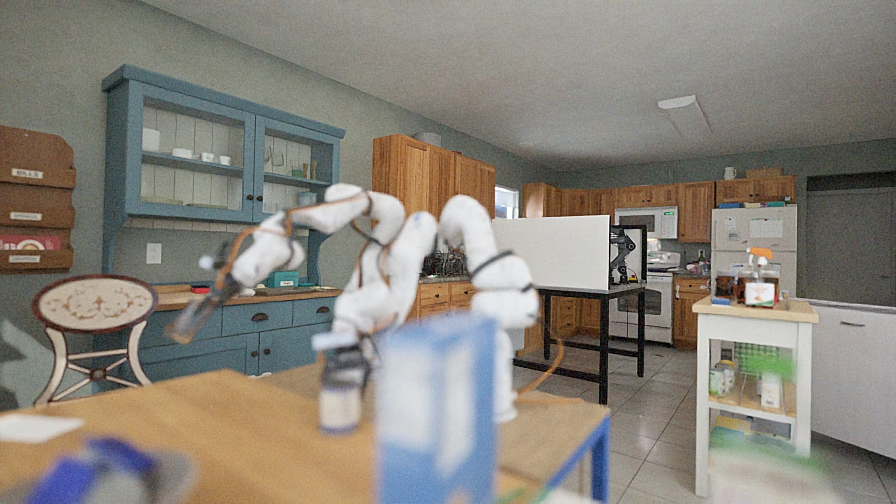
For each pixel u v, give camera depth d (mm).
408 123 3985
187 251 2490
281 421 917
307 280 3106
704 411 1994
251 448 791
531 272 3501
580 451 968
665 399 3356
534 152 5531
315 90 3174
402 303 1126
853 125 4152
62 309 1676
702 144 4966
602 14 2332
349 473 710
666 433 2710
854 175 5776
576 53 2790
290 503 623
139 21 2292
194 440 819
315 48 2797
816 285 5990
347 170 3420
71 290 1711
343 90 3381
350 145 3442
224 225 2639
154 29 2347
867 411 2256
